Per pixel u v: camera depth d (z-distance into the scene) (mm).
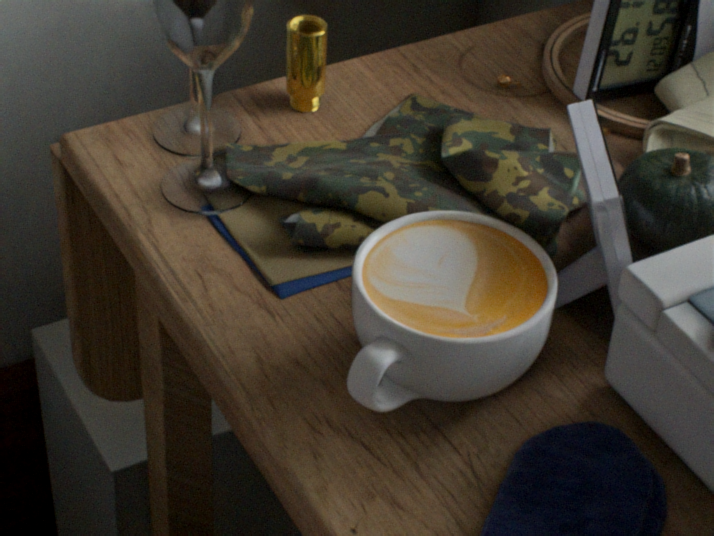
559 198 908
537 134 975
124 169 948
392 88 1034
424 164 954
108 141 970
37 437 1548
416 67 1056
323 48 976
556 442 767
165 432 1093
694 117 962
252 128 989
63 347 1378
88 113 1364
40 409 1524
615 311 816
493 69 1059
